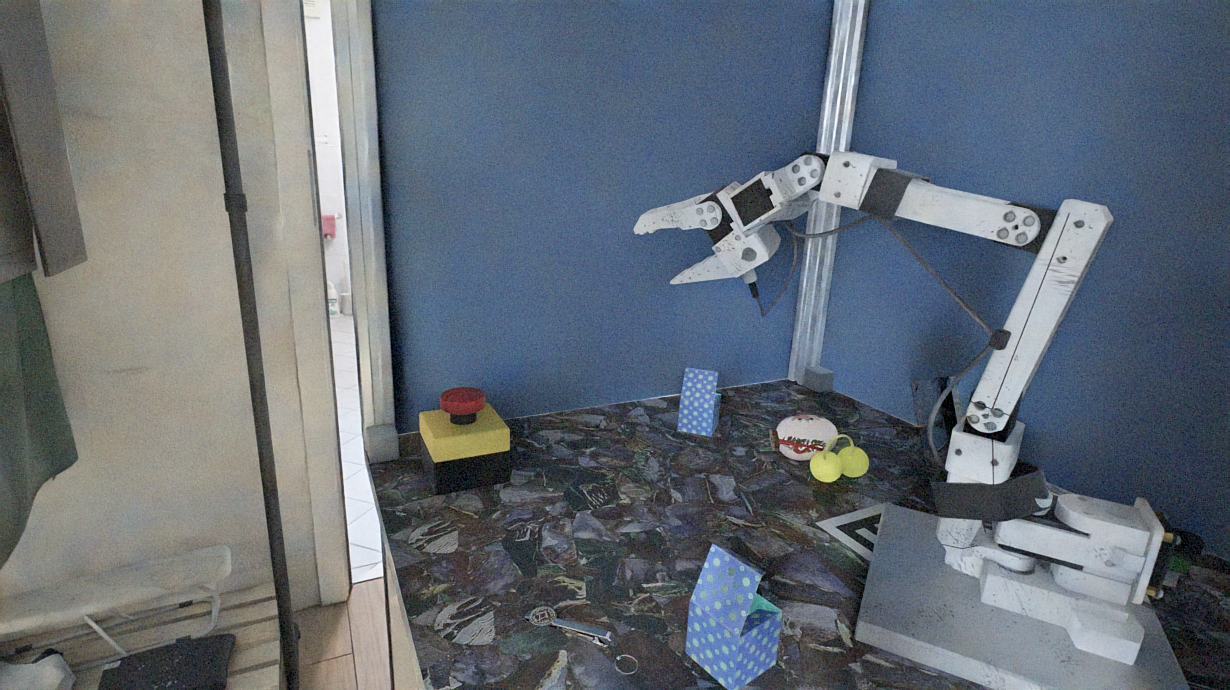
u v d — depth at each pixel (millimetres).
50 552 1265
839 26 758
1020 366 371
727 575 354
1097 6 540
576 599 420
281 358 1361
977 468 395
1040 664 358
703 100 716
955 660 364
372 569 1686
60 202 952
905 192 397
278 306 1332
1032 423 619
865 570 463
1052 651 369
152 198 1188
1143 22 513
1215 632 413
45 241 882
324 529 1488
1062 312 361
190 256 1239
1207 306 492
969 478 403
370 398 607
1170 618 386
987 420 388
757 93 745
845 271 816
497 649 374
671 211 519
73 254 985
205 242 1244
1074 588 390
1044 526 389
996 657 362
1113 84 535
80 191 1139
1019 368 371
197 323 1274
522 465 604
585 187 680
